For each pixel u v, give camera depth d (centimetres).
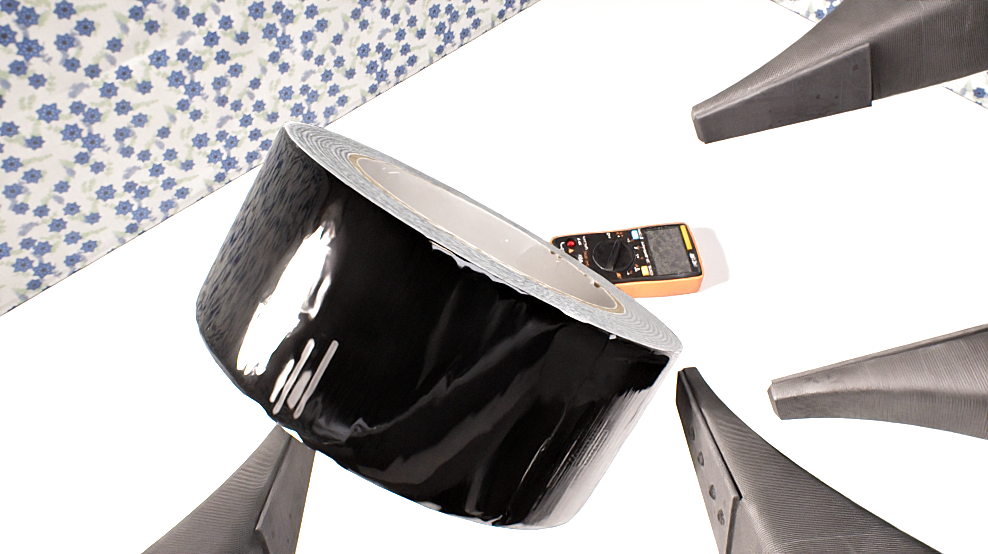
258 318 14.9
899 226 68.2
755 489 13.0
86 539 54.3
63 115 59.3
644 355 15.3
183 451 58.0
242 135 72.5
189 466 57.3
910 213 69.1
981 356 12.6
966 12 16.6
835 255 66.6
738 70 81.9
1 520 55.4
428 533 53.5
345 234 14.0
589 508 54.1
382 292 13.8
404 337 13.8
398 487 14.3
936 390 12.8
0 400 61.4
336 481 56.1
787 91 18.2
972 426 13.3
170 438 58.7
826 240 67.6
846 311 63.1
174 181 70.4
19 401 61.2
